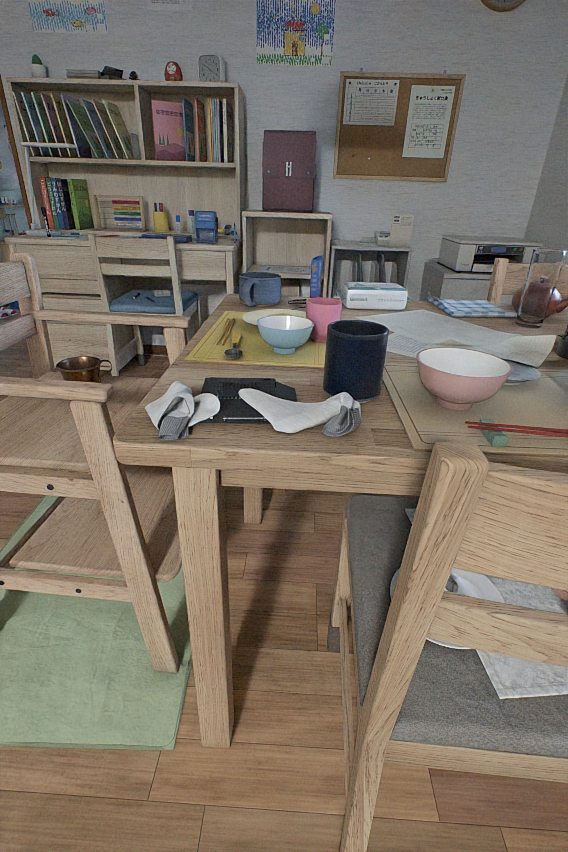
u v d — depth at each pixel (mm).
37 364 1145
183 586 1210
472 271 2227
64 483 765
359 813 557
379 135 2300
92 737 871
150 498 1102
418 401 592
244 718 916
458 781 828
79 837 741
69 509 1055
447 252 2356
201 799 792
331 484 577
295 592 1210
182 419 502
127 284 2554
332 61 2177
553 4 2041
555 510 283
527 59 2138
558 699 525
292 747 870
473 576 668
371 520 806
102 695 944
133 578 858
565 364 759
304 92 2241
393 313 1055
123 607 1143
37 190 2350
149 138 2266
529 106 2224
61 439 839
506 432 520
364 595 654
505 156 2328
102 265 2084
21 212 4070
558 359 782
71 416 924
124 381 1101
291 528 1441
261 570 1277
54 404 973
